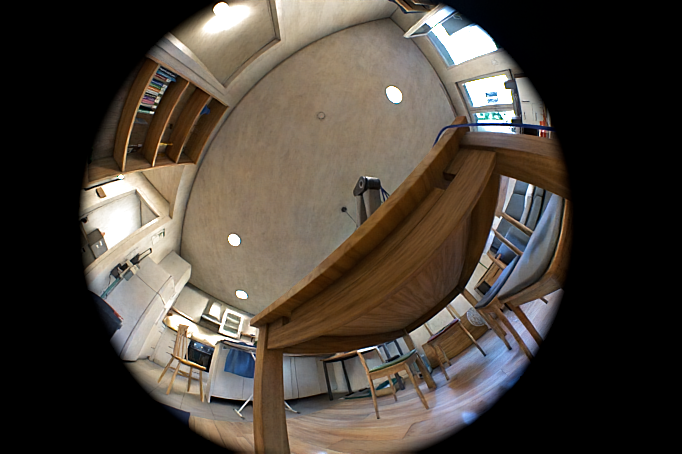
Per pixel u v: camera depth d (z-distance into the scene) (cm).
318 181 179.4
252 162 148.0
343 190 192.4
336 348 38.7
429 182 17.4
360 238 19.8
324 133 149.4
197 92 38.9
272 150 147.1
